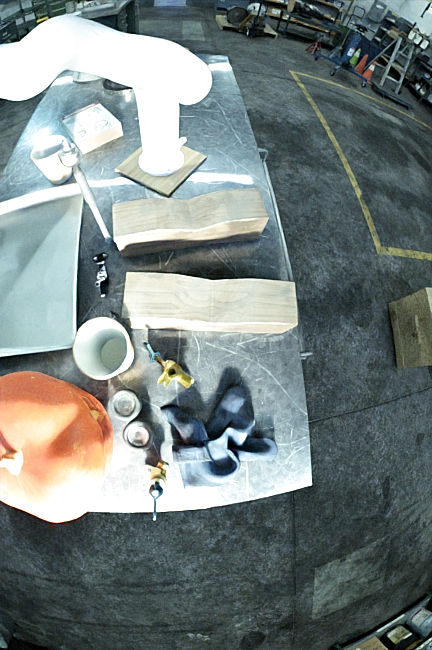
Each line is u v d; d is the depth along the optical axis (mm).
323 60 2742
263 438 478
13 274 491
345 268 1646
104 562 1012
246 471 478
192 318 453
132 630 872
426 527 1296
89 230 543
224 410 482
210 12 2979
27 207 532
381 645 749
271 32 2653
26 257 505
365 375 1492
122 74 255
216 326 484
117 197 573
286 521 1222
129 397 442
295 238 1634
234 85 768
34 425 269
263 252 592
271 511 1228
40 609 783
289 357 544
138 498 434
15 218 521
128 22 1588
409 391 1521
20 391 278
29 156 571
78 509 270
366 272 1672
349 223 1754
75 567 965
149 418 476
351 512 1276
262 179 648
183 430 447
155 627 909
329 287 1589
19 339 464
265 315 462
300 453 500
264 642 940
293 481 484
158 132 467
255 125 1881
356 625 1011
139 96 378
